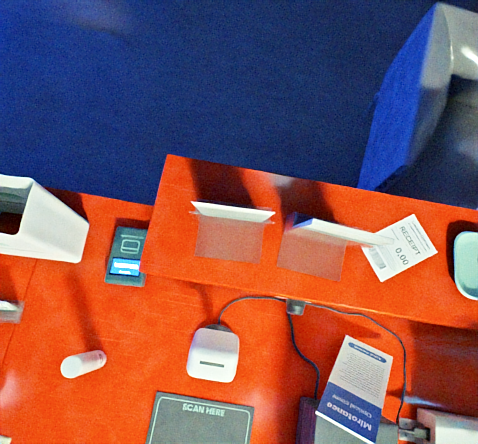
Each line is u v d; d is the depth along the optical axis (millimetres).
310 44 2086
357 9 2182
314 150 1903
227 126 1903
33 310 746
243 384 738
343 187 671
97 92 1900
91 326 746
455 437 672
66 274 770
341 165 1891
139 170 1800
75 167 1779
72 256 736
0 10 1992
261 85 1986
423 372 770
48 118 1839
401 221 660
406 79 1305
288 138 1910
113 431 698
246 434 711
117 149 1821
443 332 797
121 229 784
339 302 613
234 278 610
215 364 573
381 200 669
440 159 1378
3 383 706
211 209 485
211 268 612
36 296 754
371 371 698
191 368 575
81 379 718
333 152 1908
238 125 1909
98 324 748
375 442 572
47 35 1971
